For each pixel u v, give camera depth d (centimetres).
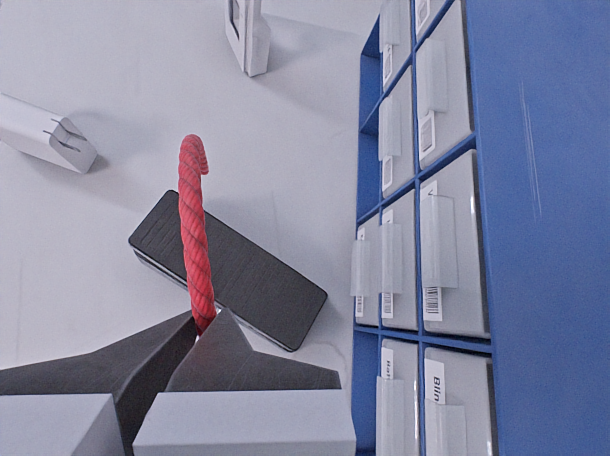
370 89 44.4
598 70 22.5
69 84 37.3
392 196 30.2
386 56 35.9
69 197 34.4
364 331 33.3
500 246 17.7
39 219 33.4
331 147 41.7
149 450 5.3
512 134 19.7
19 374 7.1
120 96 38.1
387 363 27.6
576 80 21.8
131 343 8.9
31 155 34.7
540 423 15.7
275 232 37.7
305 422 5.7
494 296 16.9
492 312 16.7
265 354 8.2
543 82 21.2
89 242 33.7
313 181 40.1
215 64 41.4
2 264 31.8
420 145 26.2
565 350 16.9
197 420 5.7
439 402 20.3
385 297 29.4
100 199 34.9
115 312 32.7
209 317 11.2
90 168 35.5
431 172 24.7
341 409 6.0
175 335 9.8
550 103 20.9
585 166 20.2
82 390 6.7
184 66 40.5
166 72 39.9
